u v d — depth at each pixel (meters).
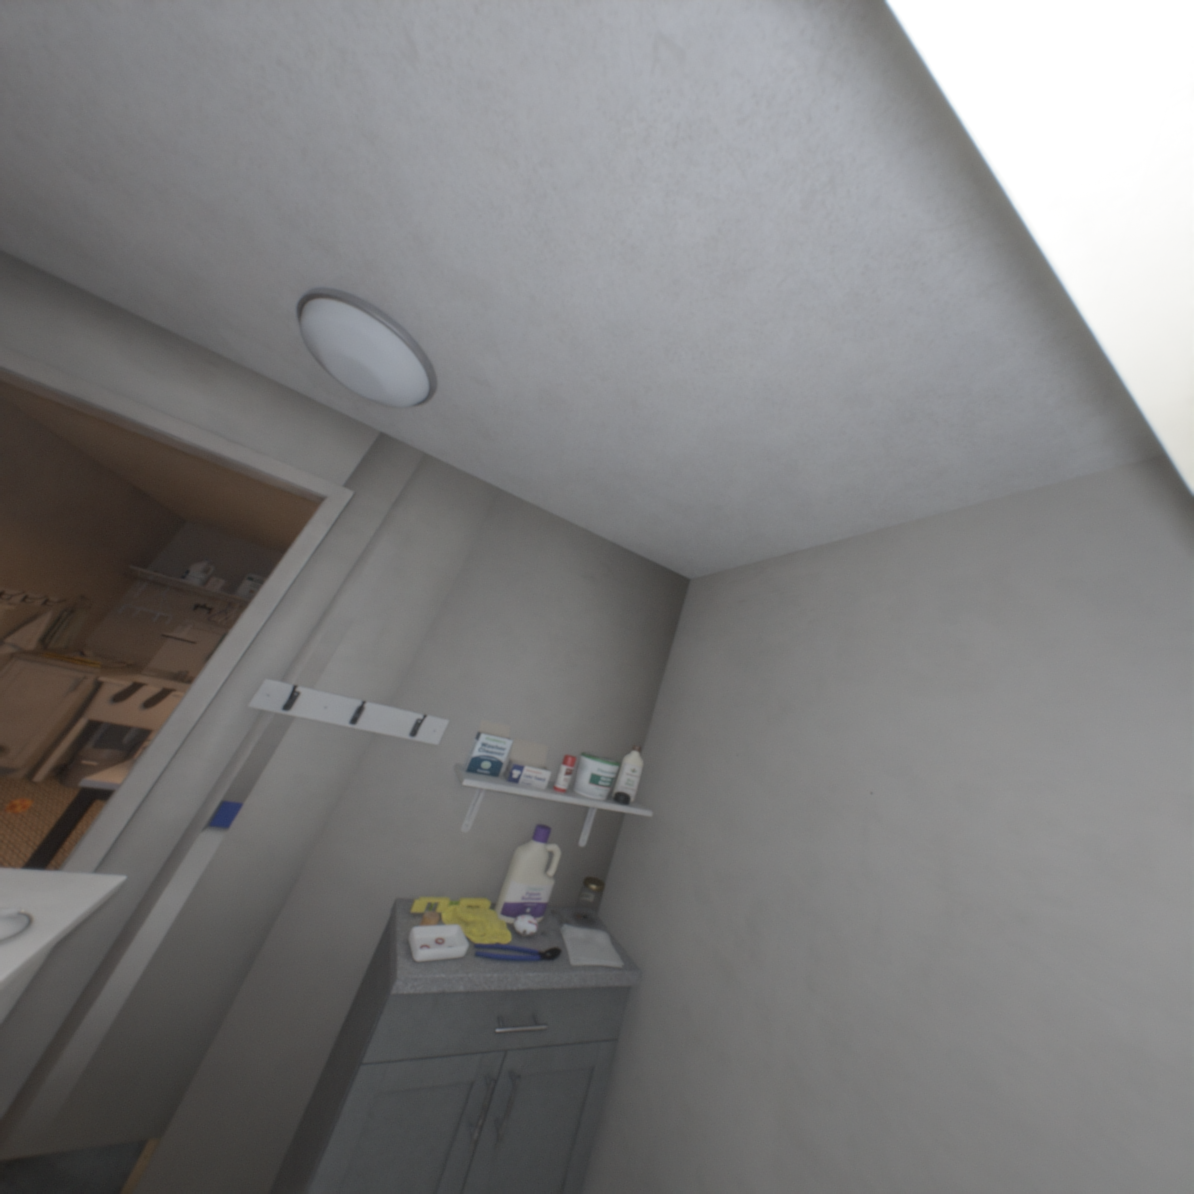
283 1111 0.994
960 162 0.477
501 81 0.513
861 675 1.034
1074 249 0.136
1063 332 0.610
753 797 1.132
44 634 2.976
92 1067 0.873
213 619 3.809
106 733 3.363
